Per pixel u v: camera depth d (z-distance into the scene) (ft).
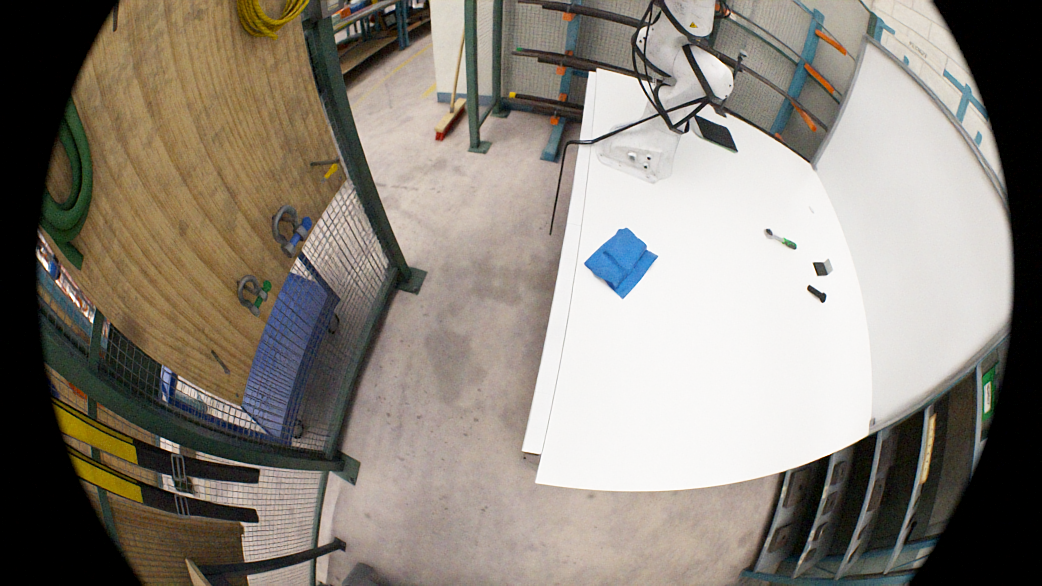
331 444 2.951
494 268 4.815
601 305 1.932
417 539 2.781
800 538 1.756
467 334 4.294
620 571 2.585
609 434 1.550
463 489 3.251
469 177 5.738
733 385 1.675
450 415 3.737
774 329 1.879
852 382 1.557
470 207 5.376
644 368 1.742
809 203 2.788
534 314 4.489
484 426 3.698
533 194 5.586
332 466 2.847
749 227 2.377
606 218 2.271
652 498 3.196
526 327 4.389
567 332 1.838
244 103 0.982
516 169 5.892
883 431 0.943
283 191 1.681
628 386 1.688
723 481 1.344
